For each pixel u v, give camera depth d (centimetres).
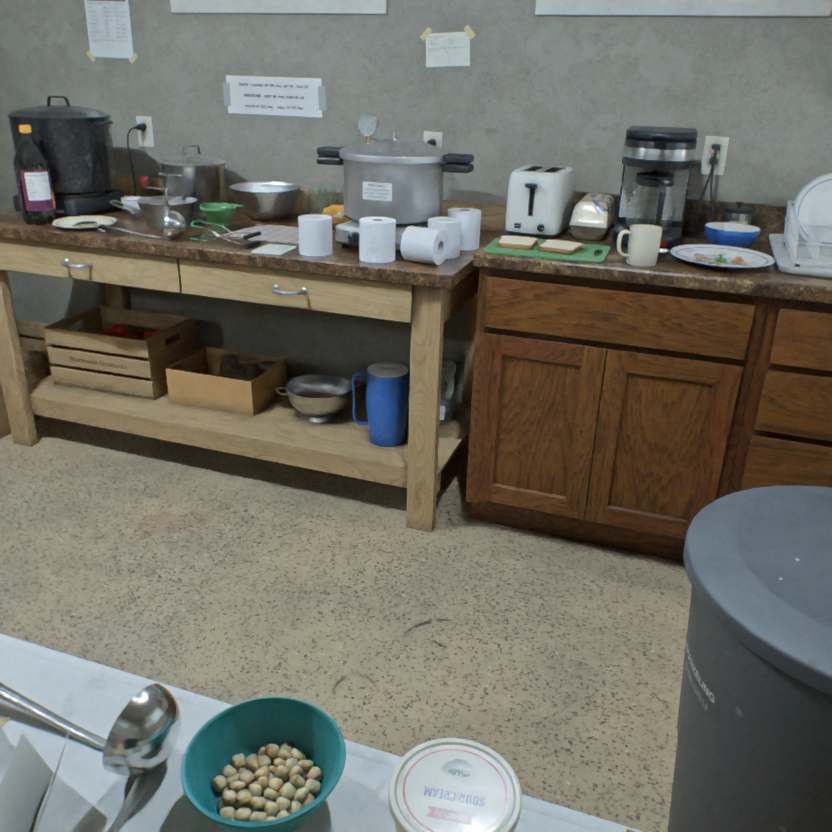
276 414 286.3
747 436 212.5
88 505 262.8
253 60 283.0
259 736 78.3
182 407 290.0
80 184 271.0
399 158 224.2
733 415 211.7
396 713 181.7
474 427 239.8
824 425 202.7
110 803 73.4
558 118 255.6
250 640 203.4
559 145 258.6
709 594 112.8
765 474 212.7
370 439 266.7
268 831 66.8
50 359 302.4
